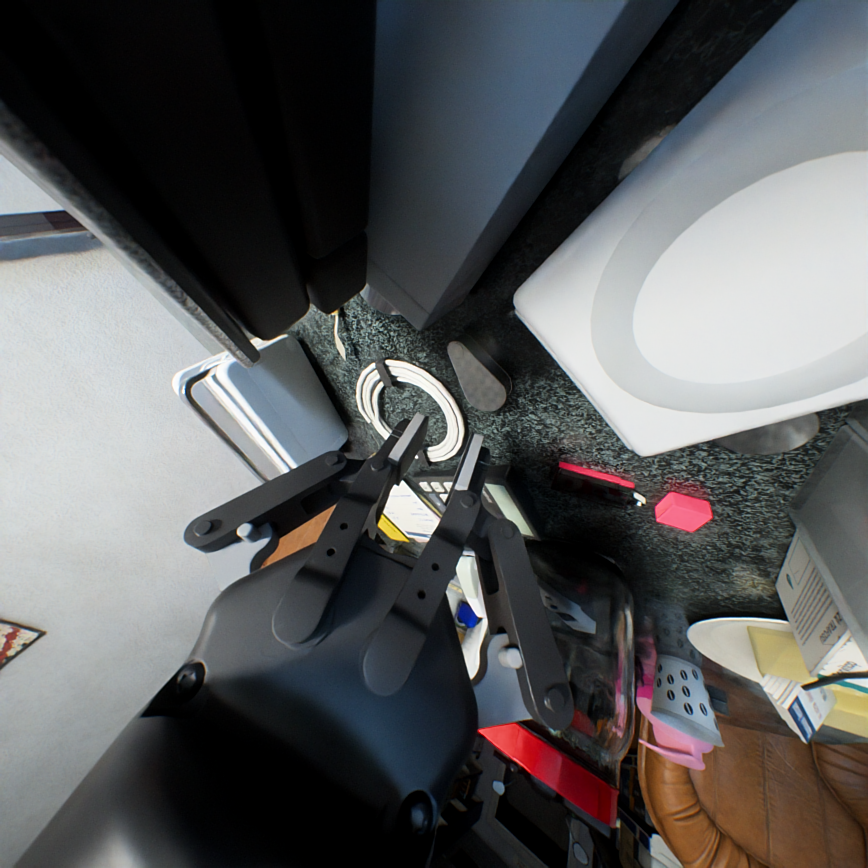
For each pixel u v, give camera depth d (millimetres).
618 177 99
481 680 69
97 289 801
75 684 814
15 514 705
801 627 155
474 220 84
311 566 72
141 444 923
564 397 176
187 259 59
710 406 66
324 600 65
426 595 71
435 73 65
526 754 167
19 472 707
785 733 338
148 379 924
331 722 55
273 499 88
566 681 66
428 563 77
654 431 79
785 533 159
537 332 79
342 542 78
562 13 50
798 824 556
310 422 295
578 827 3087
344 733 55
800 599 154
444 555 79
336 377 293
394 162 83
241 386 223
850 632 114
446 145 74
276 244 63
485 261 122
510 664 67
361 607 72
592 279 62
